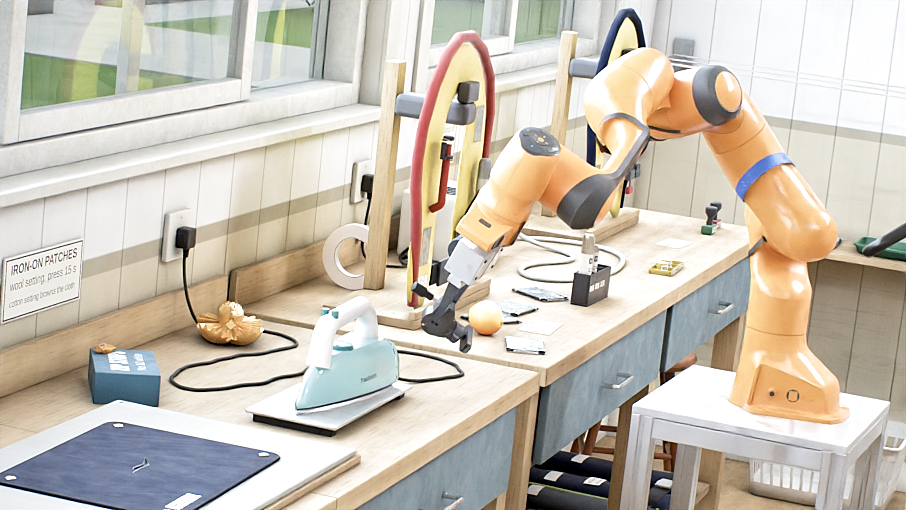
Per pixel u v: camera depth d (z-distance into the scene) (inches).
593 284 176.26
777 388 157.39
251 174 162.49
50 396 133.43
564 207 139.13
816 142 259.19
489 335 162.26
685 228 217.16
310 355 133.96
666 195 266.27
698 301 198.42
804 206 153.74
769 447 152.89
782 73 259.38
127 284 146.70
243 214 162.31
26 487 112.54
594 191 138.53
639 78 146.22
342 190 179.67
